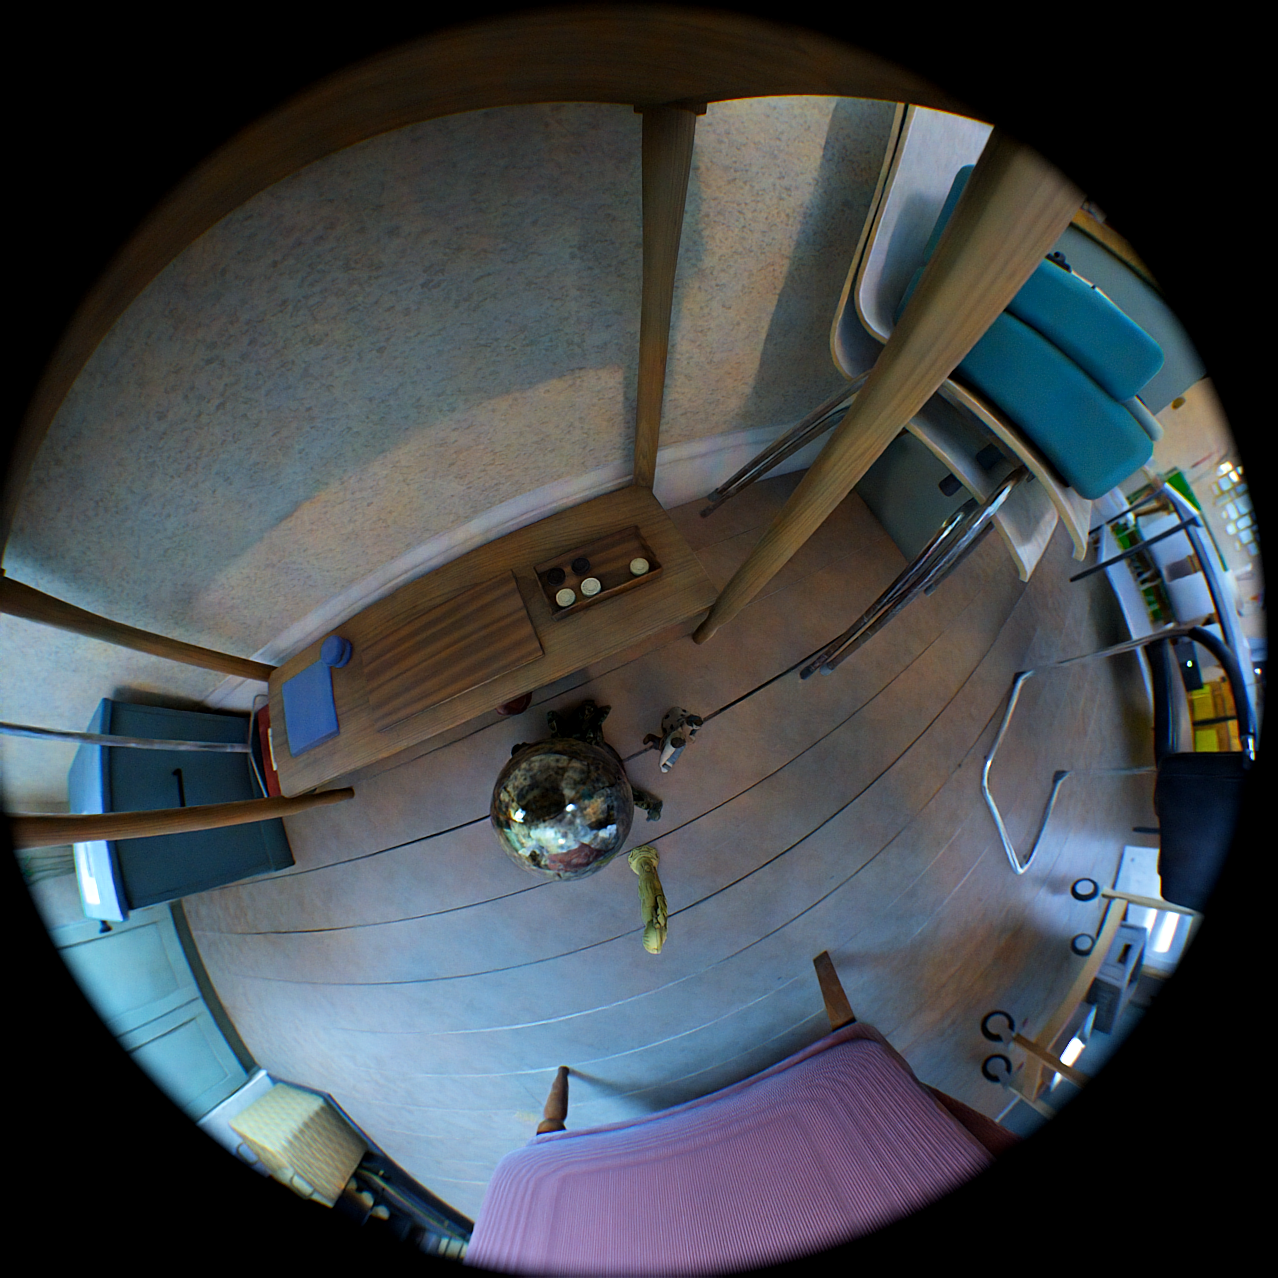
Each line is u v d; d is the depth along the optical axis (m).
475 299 0.189
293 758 0.355
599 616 0.428
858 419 0.124
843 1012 0.245
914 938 0.379
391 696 0.380
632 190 0.124
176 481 0.122
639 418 0.367
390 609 0.433
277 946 0.336
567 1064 0.319
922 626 0.615
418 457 0.327
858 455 0.140
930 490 0.514
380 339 0.176
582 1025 0.362
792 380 0.447
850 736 0.543
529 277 0.189
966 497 0.432
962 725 0.535
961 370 0.143
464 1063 0.297
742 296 0.267
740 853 0.484
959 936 0.354
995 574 0.677
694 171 0.107
